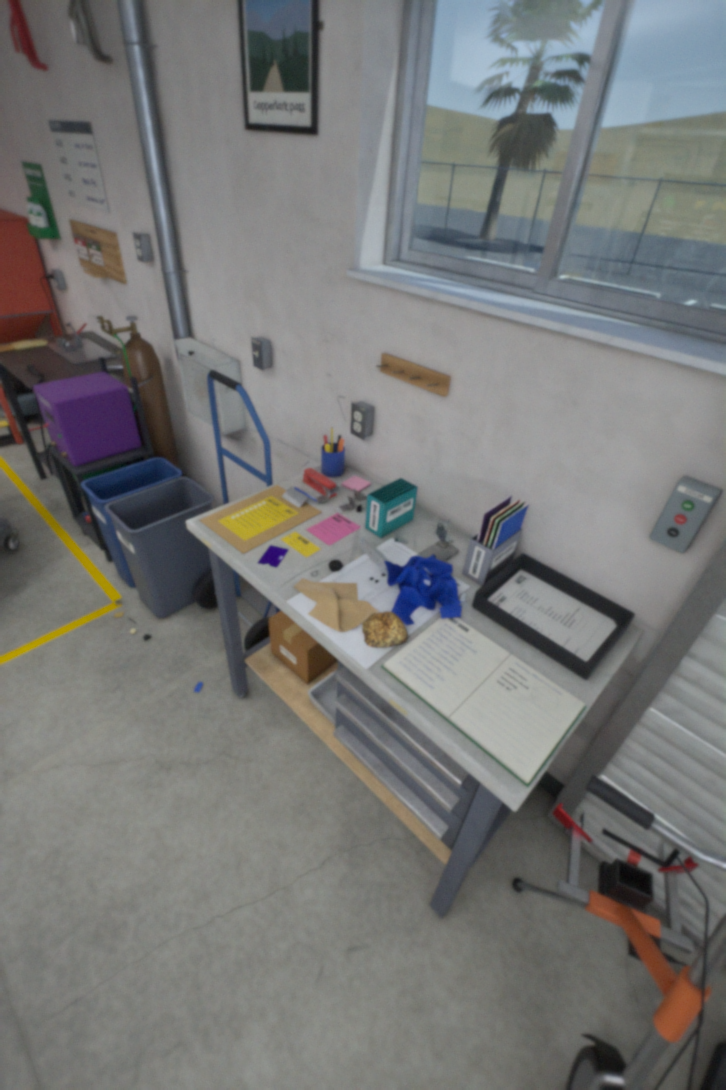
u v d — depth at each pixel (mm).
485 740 1012
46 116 2476
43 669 2148
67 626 2341
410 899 1560
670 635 1178
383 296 1471
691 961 1479
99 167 2308
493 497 1485
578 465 1257
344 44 1243
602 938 1510
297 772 1858
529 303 1259
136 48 1708
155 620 2406
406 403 1576
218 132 1677
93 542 2840
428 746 1145
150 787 1783
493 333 1274
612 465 1196
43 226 2924
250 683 2155
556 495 1335
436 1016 1350
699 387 1009
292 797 1785
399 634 1199
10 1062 1237
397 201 1469
